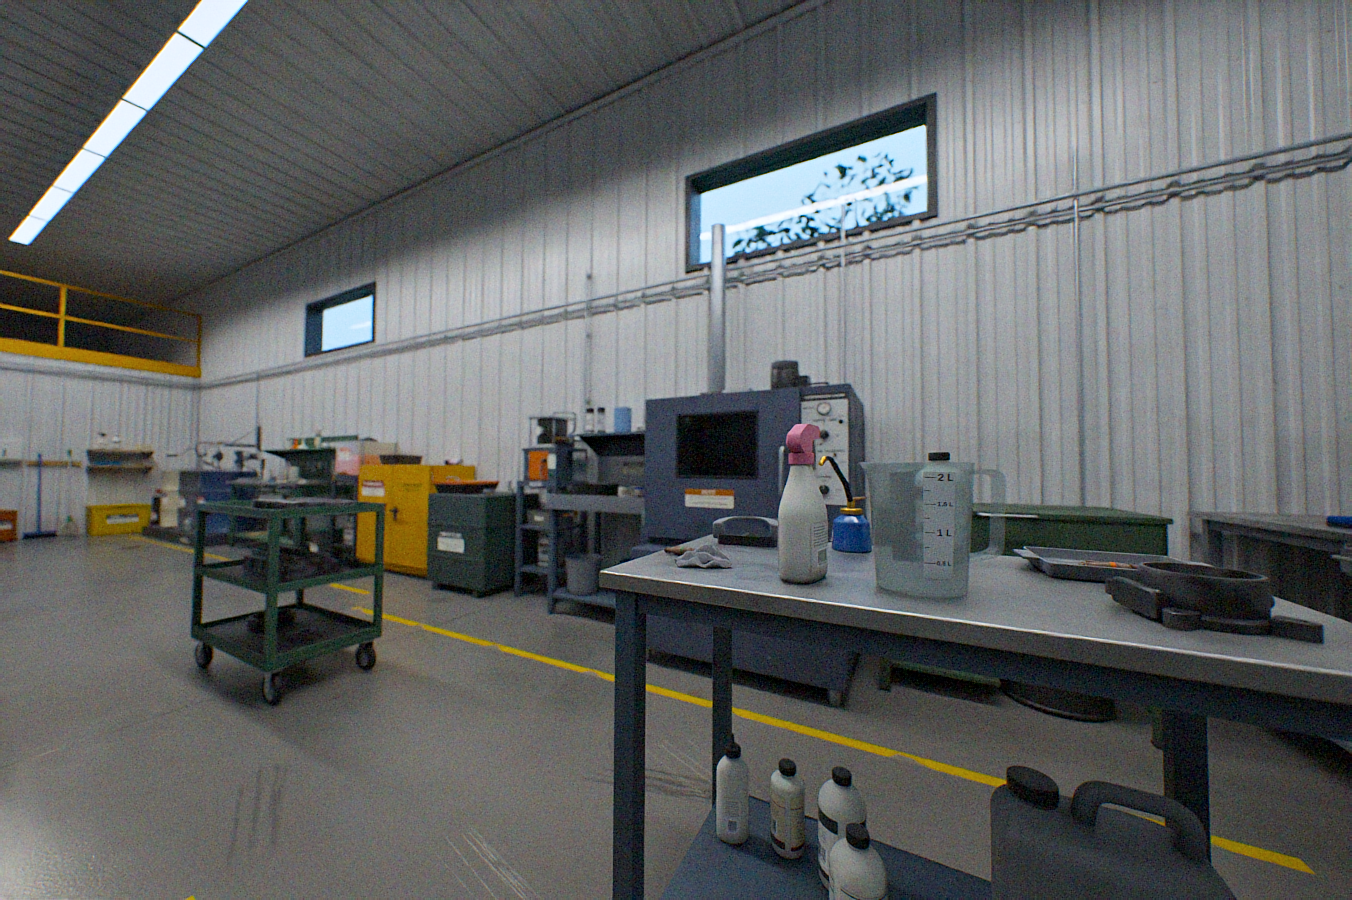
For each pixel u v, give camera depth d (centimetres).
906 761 153.2
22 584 375.7
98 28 320.9
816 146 298.4
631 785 73.5
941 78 261.0
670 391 337.6
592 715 180.8
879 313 272.6
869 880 68.8
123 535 646.3
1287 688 39.8
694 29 319.0
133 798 134.1
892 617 54.7
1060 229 233.4
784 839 91.3
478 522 342.9
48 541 591.0
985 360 246.8
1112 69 225.7
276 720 175.9
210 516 573.2
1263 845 119.6
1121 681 46.9
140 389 709.5
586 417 338.3
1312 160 193.8
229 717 177.8
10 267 708.2
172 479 638.5
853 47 284.6
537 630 275.7
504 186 431.5
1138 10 221.4
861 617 56.3
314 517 579.8
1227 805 133.9
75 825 123.9
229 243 626.9
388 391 510.1
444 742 162.4
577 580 301.5
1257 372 199.0
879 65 276.4
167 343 855.2
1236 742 165.2
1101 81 227.1
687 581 68.5
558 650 245.4
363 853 115.4
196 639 223.7
